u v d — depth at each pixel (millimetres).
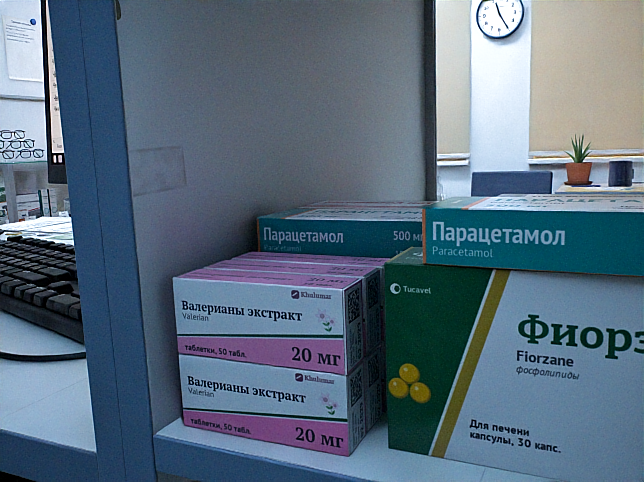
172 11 250
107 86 226
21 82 2971
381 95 481
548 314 196
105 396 254
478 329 206
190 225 266
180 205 259
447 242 205
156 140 244
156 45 242
